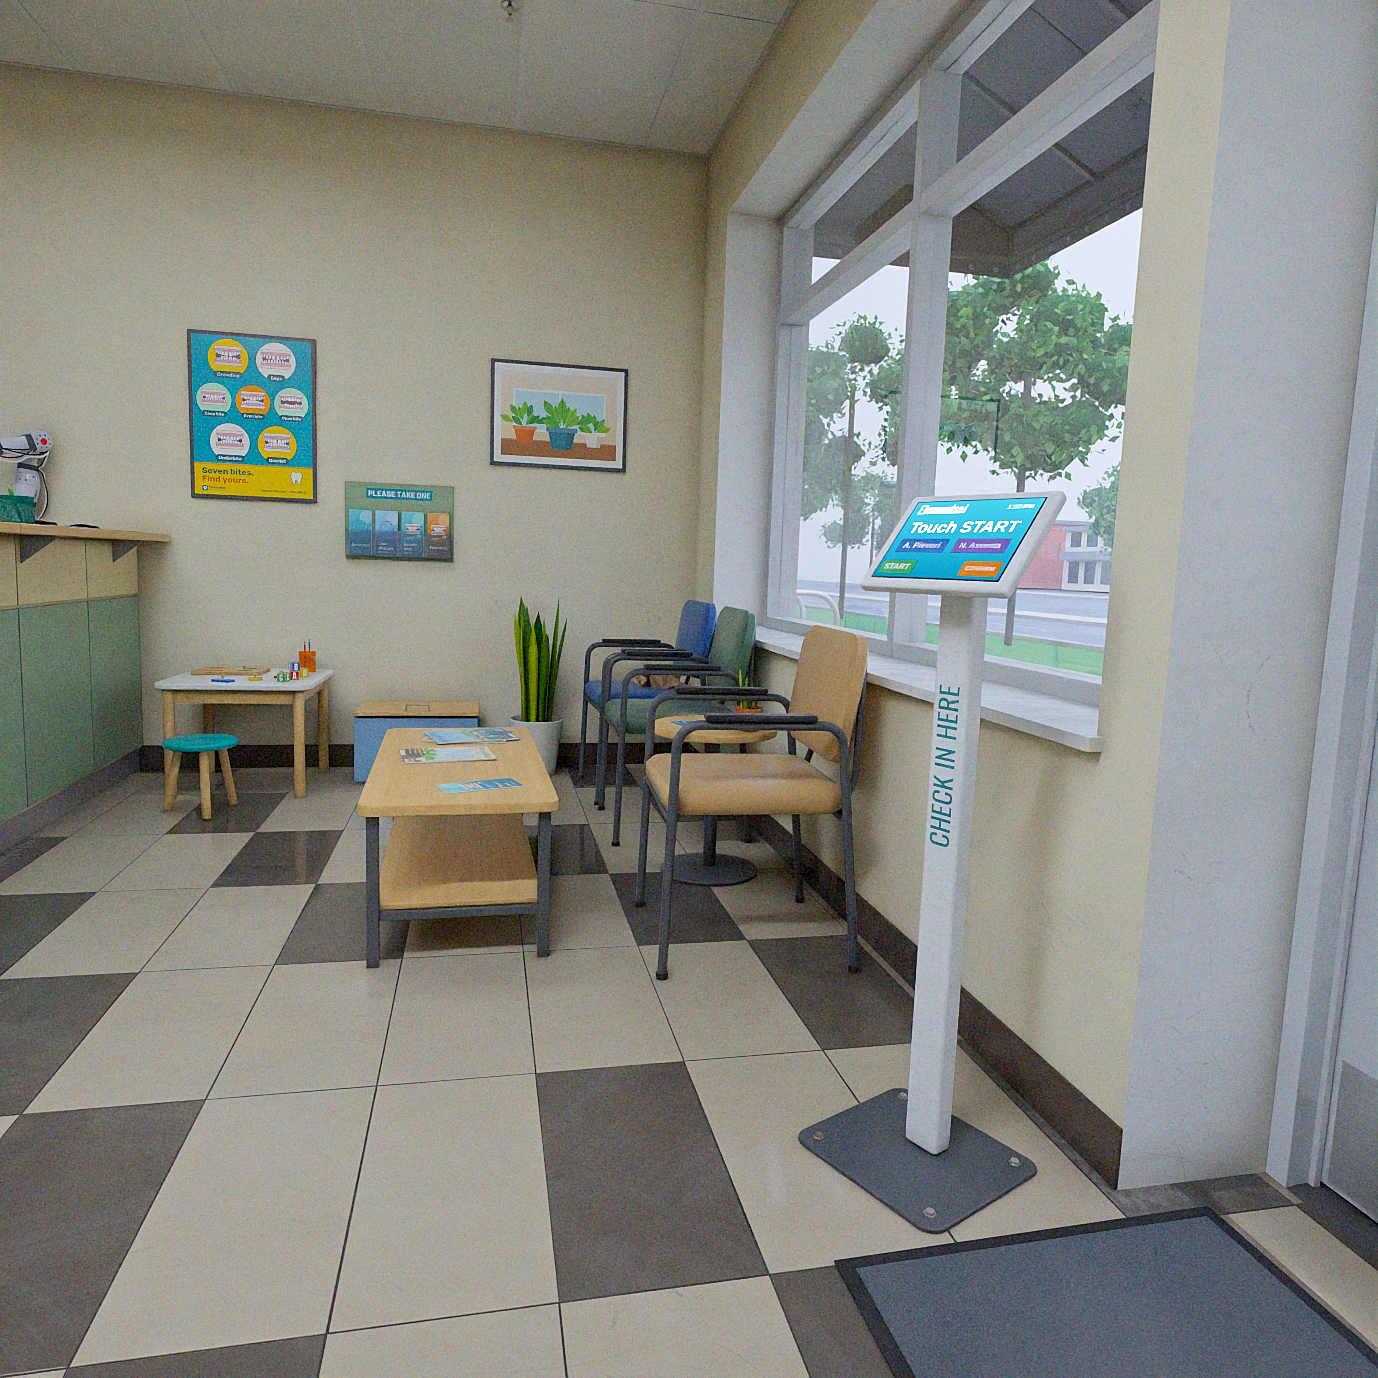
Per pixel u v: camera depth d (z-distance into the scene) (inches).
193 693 152.52
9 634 123.54
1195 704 60.03
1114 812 64.08
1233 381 57.78
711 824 125.56
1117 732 63.85
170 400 167.41
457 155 172.53
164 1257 54.35
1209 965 62.76
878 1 104.28
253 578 173.90
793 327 171.02
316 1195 60.06
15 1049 76.05
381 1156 64.19
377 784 99.03
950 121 115.50
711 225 180.00
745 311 170.77
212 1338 48.89
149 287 164.57
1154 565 60.48
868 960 99.56
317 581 176.33
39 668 132.01
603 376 182.35
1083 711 77.68
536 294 178.42
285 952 96.31
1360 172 57.89
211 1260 54.25
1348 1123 62.27
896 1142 67.30
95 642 151.06
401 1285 52.89
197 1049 77.03
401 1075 74.27
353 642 179.03
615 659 153.43
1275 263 57.40
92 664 149.97
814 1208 60.50
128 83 160.20
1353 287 58.77
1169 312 59.36
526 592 184.79
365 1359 47.94
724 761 105.67
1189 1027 63.03
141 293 164.42
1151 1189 63.60
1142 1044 62.38
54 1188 59.84
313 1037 79.62
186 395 167.86
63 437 164.56
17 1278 52.42
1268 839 62.53
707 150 179.40
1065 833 69.43
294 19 140.27
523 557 183.85
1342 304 58.75
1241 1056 64.26
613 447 184.41
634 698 159.83
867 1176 63.39
